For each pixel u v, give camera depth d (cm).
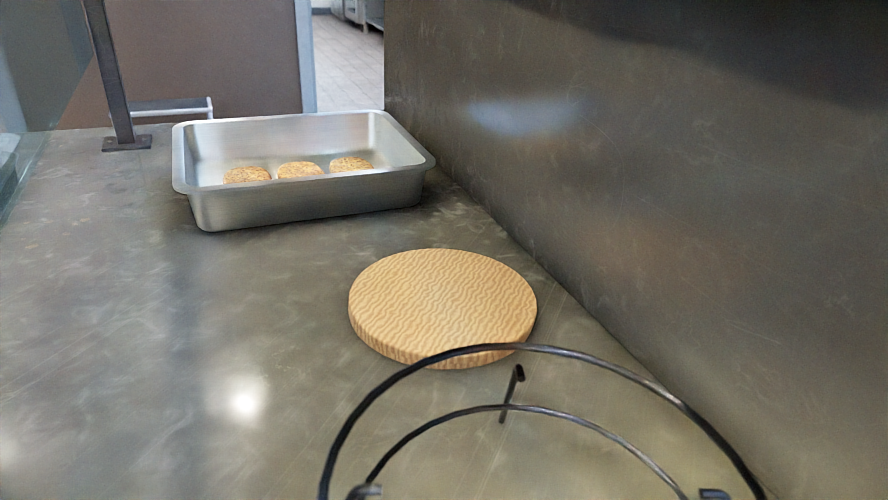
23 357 48.8
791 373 37.9
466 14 74.4
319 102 437.4
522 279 60.7
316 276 62.0
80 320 53.4
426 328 52.6
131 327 52.9
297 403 45.9
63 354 49.3
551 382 49.6
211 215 67.4
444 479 40.4
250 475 39.8
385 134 91.1
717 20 39.1
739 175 39.3
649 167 47.3
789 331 37.5
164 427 43.1
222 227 68.8
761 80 36.7
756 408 40.9
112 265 61.8
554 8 56.3
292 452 41.7
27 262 61.4
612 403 47.7
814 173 34.4
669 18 43.0
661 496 40.1
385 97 112.9
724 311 42.3
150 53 261.0
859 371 33.6
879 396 32.8
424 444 43.0
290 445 42.2
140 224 69.9
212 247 66.1
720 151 40.5
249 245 67.0
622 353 53.5
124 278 59.8
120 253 63.9
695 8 40.6
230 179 78.4
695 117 42.1
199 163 85.8
